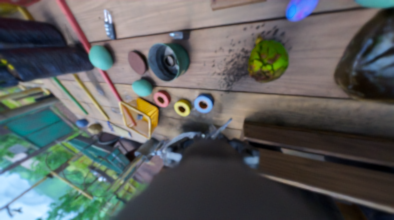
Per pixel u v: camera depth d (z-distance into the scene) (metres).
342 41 0.172
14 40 0.293
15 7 0.350
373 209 0.178
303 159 0.202
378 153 0.198
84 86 0.523
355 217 0.334
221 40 0.226
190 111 0.385
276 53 0.163
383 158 0.190
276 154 0.216
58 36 0.362
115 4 0.254
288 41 0.193
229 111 0.329
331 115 0.241
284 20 0.180
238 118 0.333
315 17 0.167
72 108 0.782
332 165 0.188
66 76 0.534
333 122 0.249
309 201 0.242
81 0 0.276
